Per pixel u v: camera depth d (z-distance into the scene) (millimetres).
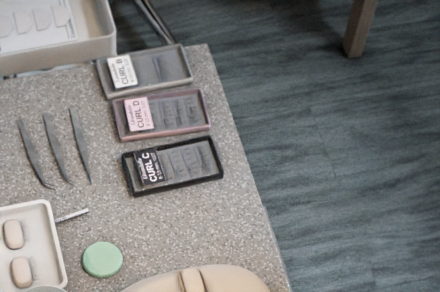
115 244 1287
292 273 2143
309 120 2307
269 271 1273
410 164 2260
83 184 1324
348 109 2321
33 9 1502
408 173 2250
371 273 2144
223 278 1157
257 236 1294
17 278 1252
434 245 2174
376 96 2338
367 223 2195
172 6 2444
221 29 2415
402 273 2145
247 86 2345
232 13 2437
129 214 1305
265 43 2399
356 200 2219
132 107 1356
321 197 2221
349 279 2138
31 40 1479
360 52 2364
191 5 2446
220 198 1316
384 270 2148
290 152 2270
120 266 1269
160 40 2289
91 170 1333
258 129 2295
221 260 1279
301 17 2435
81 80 1394
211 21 2426
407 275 2143
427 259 2160
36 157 1333
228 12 2438
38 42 1477
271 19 2431
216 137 1356
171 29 2414
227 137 1356
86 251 1275
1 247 1280
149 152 1326
